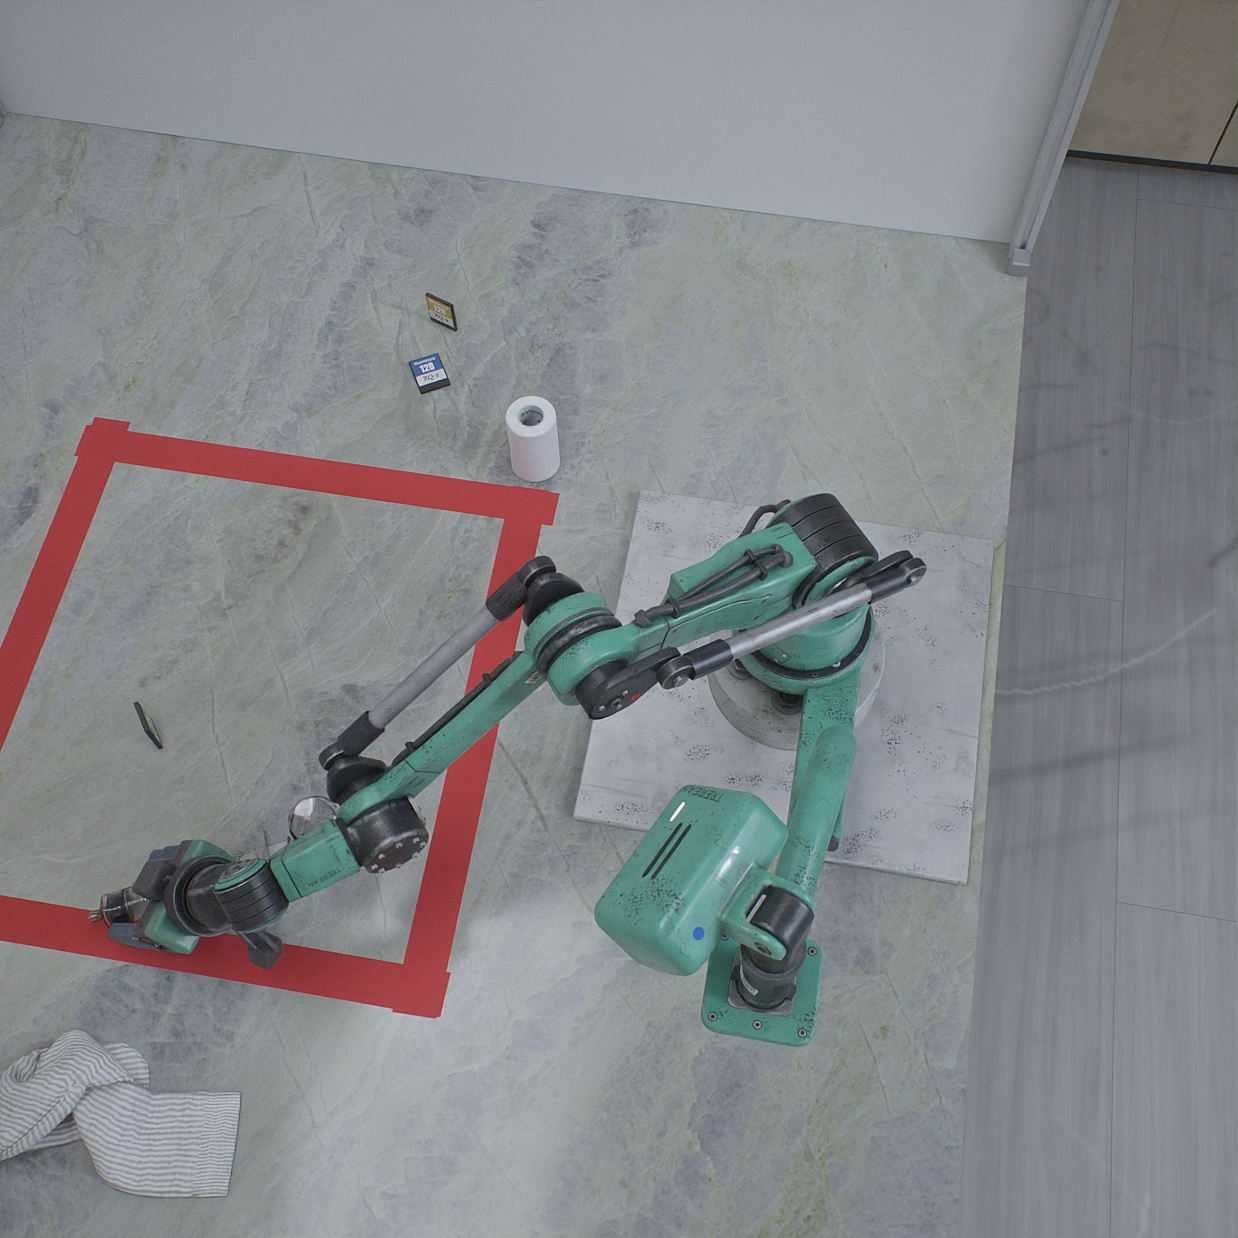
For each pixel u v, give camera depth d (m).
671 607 0.983
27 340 1.431
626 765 1.217
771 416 1.382
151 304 1.450
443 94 1.427
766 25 1.289
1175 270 2.418
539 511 1.339
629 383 1.401
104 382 1.408
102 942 1.167
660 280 1.456
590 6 1.305
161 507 1.346
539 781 1.222
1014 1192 1.793
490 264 1.467
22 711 1.257
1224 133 2.359
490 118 1.444
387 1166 1.090
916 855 1.179
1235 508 2.216
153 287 1.459
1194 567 2.172
